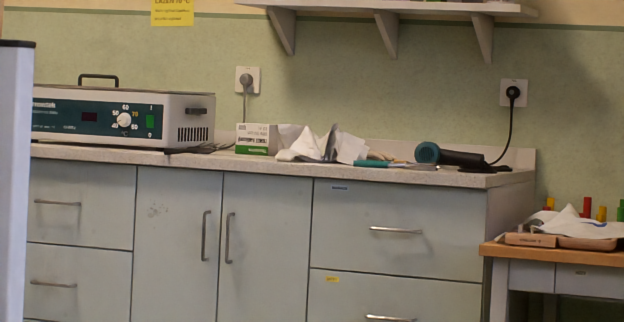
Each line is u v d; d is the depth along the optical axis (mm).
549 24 4504
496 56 4560
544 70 4512
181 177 4278
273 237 4188
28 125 1573
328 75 4740
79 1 5029
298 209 4162
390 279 4076
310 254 4152
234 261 4228
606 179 4455
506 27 4548
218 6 4862
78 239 4391
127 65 4973
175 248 4288
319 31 4748
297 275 4166
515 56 4541
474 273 3998
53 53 5065
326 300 4138
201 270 4262
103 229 4363
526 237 3800
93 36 5014
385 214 4078
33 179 4437
